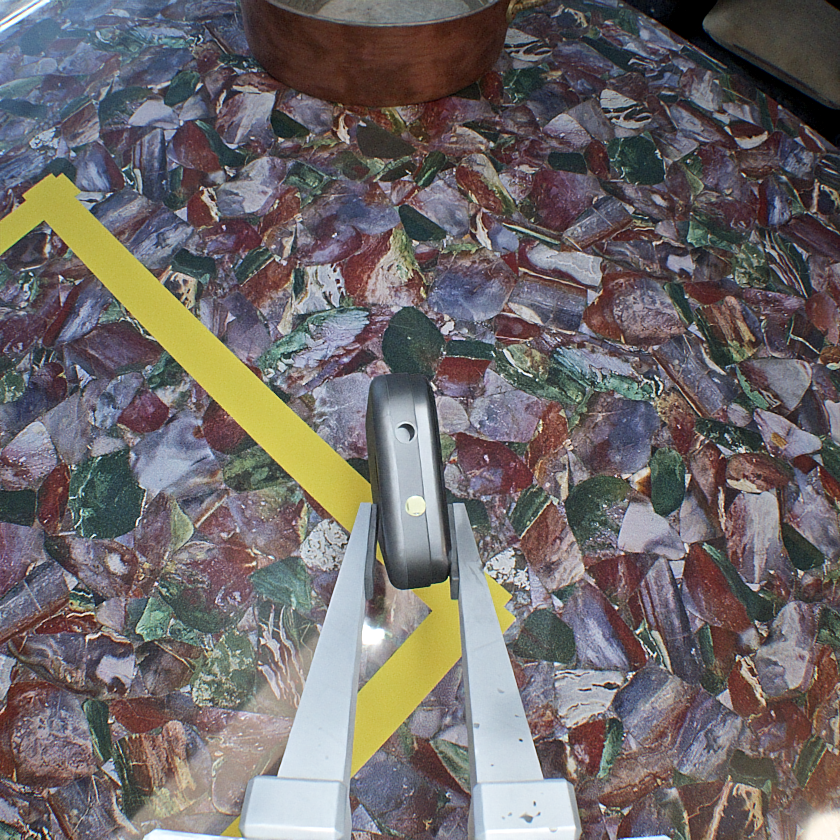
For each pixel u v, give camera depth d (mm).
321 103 569
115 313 476
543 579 420
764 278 526
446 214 527
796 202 566
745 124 602
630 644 406
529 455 452
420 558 154
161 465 434
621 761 377
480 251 515
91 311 475
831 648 408
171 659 386
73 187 520
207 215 514
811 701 394
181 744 367
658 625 411
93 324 471
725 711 390
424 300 494
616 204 544
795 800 367
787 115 616
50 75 575
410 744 376
